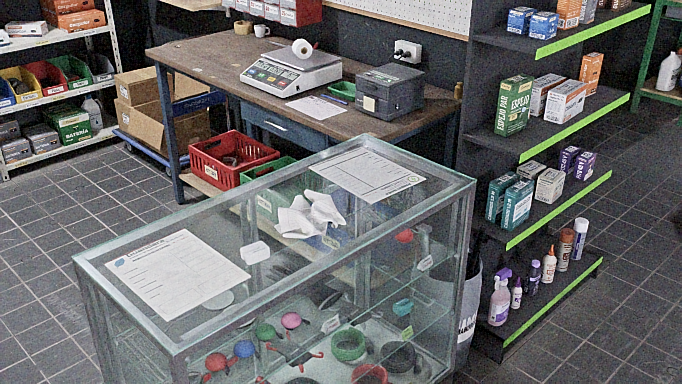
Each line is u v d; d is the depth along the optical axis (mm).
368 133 2284
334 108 2485
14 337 2649
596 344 2606
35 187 3744
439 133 2778
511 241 2276
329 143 2410
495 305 2474
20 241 3259
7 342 2622
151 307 1353
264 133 3766
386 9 2717
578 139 4303
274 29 3353
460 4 2441
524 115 2235
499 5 2105
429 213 1722
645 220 3422
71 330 2684
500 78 2276
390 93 2311
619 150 4157
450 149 2670
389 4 2696
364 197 1752
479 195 2481
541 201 2518
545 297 2678
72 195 3663
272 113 2594
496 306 2473
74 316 2760
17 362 2526
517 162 2609
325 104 2520
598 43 5447
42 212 3502
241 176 3129
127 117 3952
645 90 4576
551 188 2468
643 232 3321
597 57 2470
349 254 1532
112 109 4564
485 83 2218
